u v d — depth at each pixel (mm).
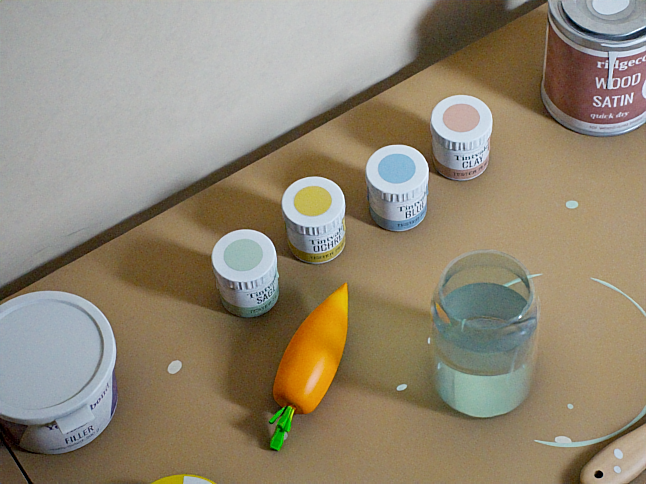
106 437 1272
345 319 1283
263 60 1370
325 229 1312
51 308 1258
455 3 1467
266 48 1361
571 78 1365
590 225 1358
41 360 1232
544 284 1328
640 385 1270
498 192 1383
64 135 1294
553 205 1372
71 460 1262
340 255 1356
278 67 1388
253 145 1443
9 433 1253
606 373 1278
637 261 1335
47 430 1227
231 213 1387
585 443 1244
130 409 1285
